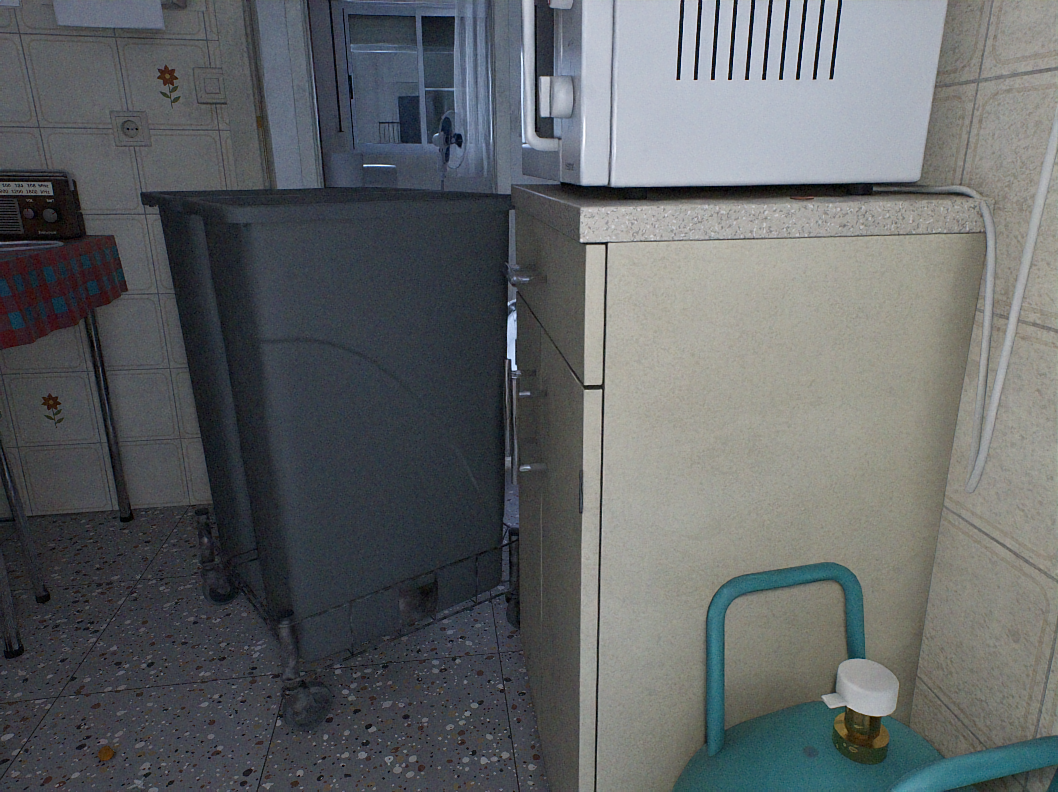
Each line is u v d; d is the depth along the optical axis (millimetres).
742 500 744
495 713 1354
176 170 1918
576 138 713
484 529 1465
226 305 1189
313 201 1347
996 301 693
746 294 683
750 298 685
